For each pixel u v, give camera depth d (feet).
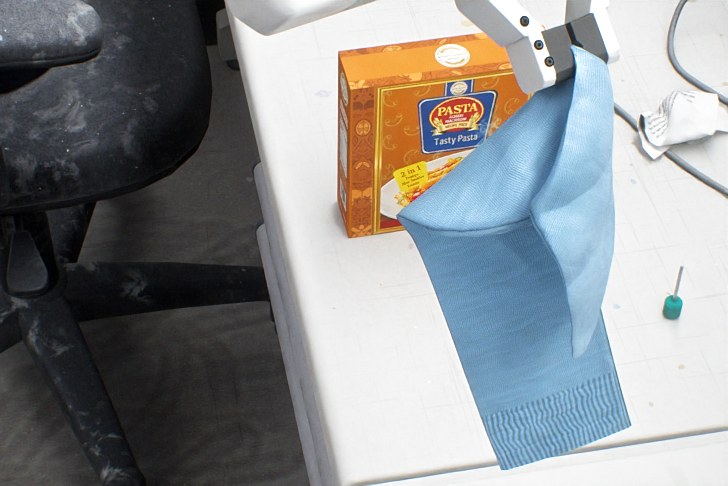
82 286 6.492
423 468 3.085
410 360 3.267
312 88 3.838
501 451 2.378
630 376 3.244
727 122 3.756
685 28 4.006
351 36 3.973
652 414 3.179
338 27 3.996
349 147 3.312
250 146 7.741
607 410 2.358
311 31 3.985
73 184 5.146
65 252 6.639
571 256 1.838
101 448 6.052
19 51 4.411
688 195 3.601
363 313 3.353
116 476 5.983
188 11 5.663
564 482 3.043
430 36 3.976
